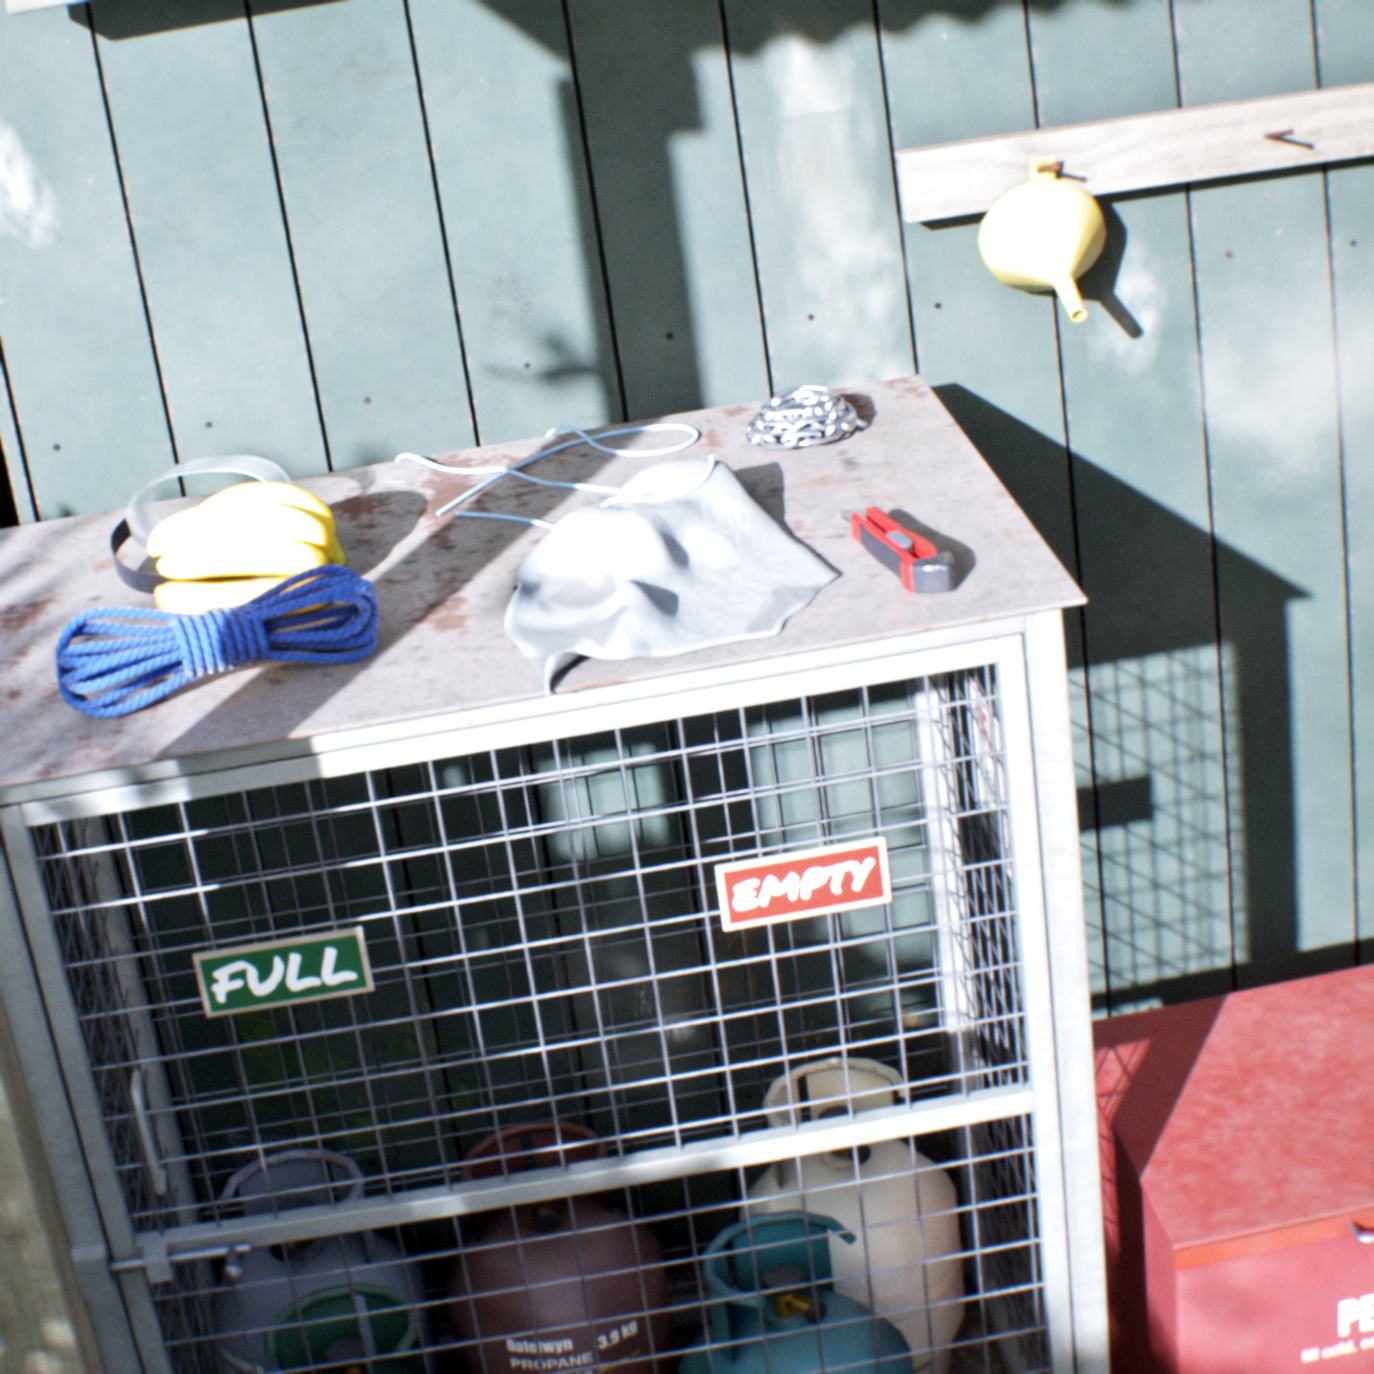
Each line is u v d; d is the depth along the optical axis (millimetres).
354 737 2191
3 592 2554
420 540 2514
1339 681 2999
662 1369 2850
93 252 2719
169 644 2220
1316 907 3101
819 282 2789
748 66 2703
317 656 2257
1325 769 3037
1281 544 2934
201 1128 2958
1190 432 2879
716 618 2237
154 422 2788
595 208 2765
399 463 2723
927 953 3079
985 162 2699
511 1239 2829
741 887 2275
